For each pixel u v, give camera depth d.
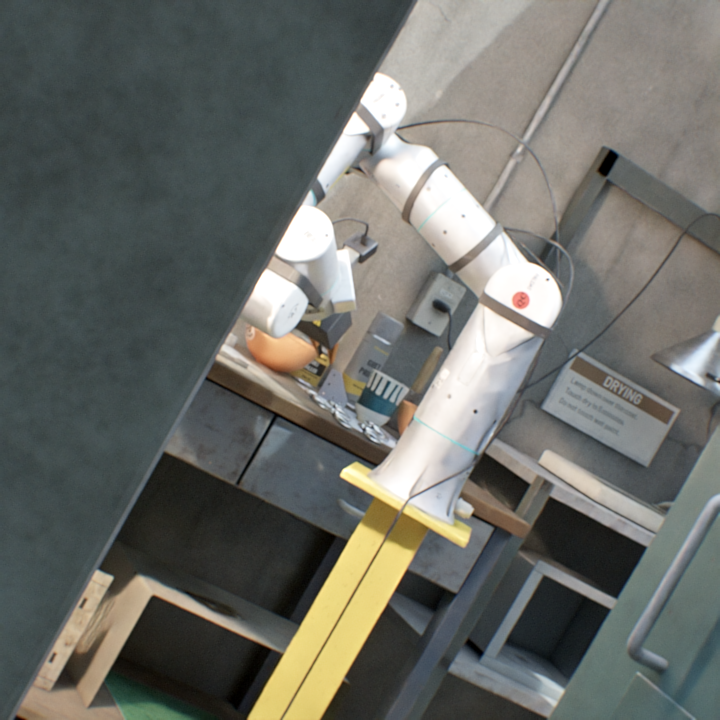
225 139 0.507
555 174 4.100
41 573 0.519
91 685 3.550
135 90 0.495
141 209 0.503
